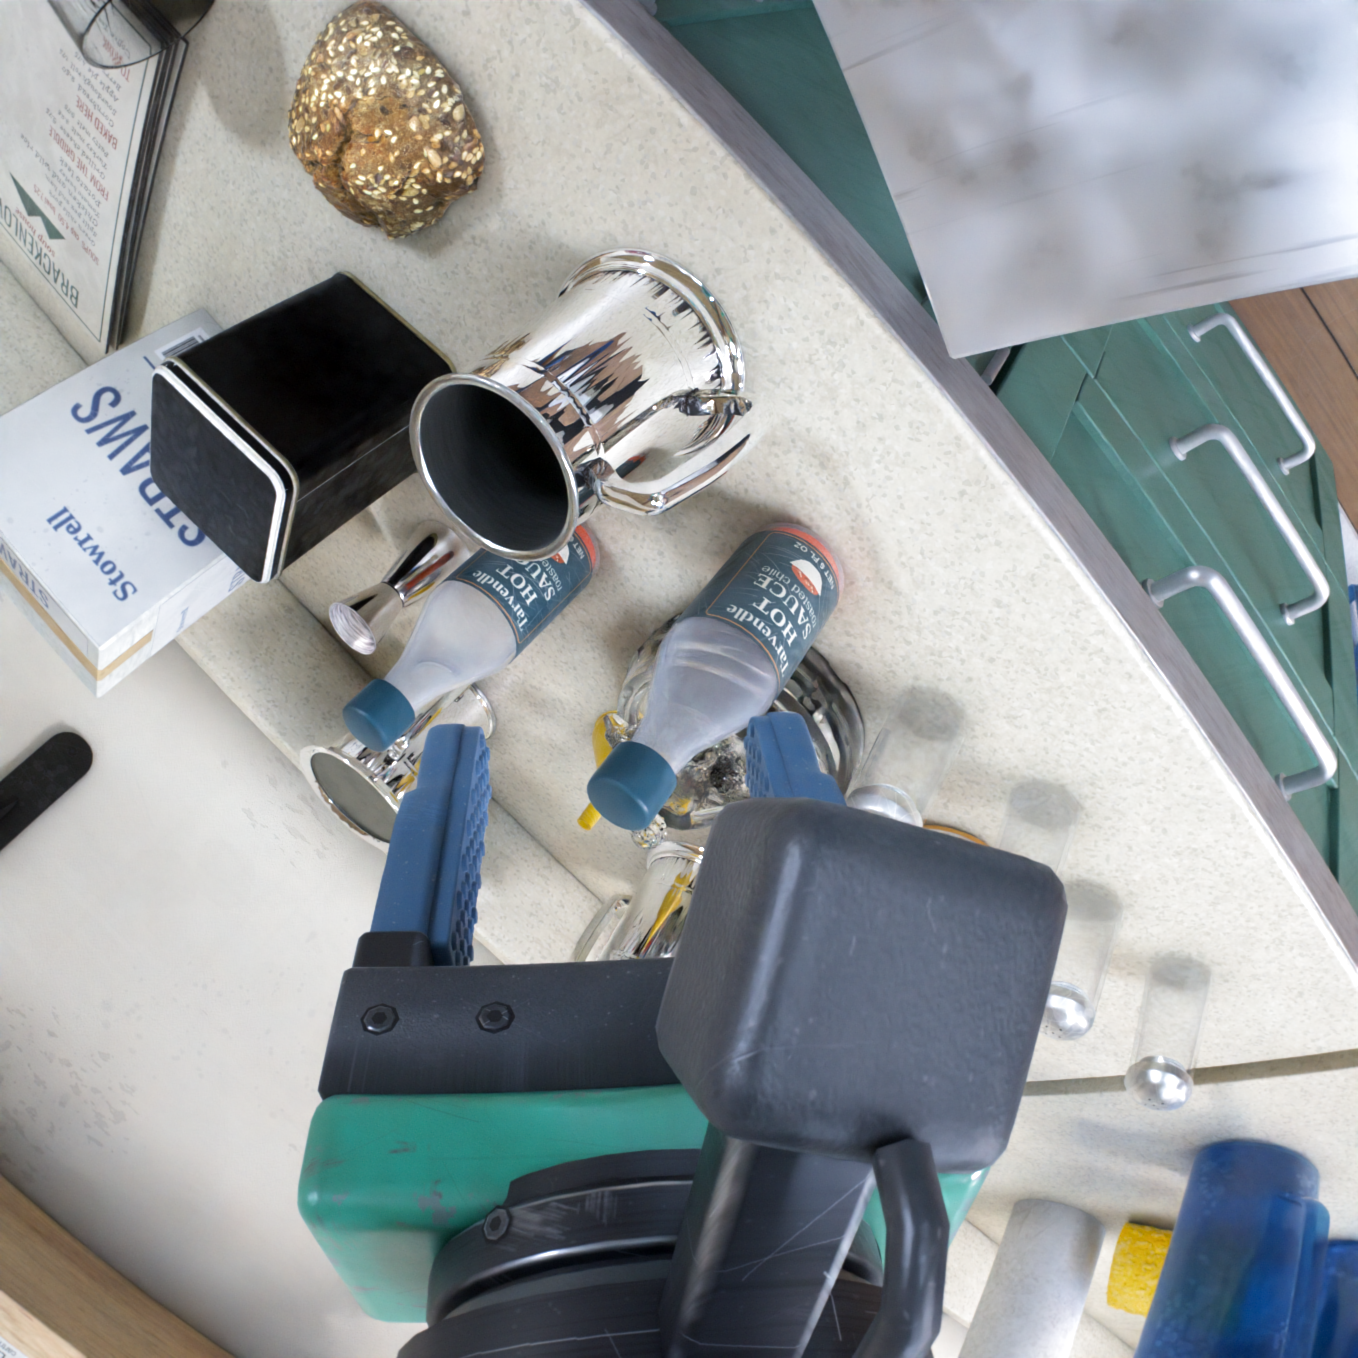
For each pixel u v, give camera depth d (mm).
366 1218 84
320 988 683
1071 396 513
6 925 559
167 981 616
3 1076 520
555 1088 98
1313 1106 527
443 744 166
